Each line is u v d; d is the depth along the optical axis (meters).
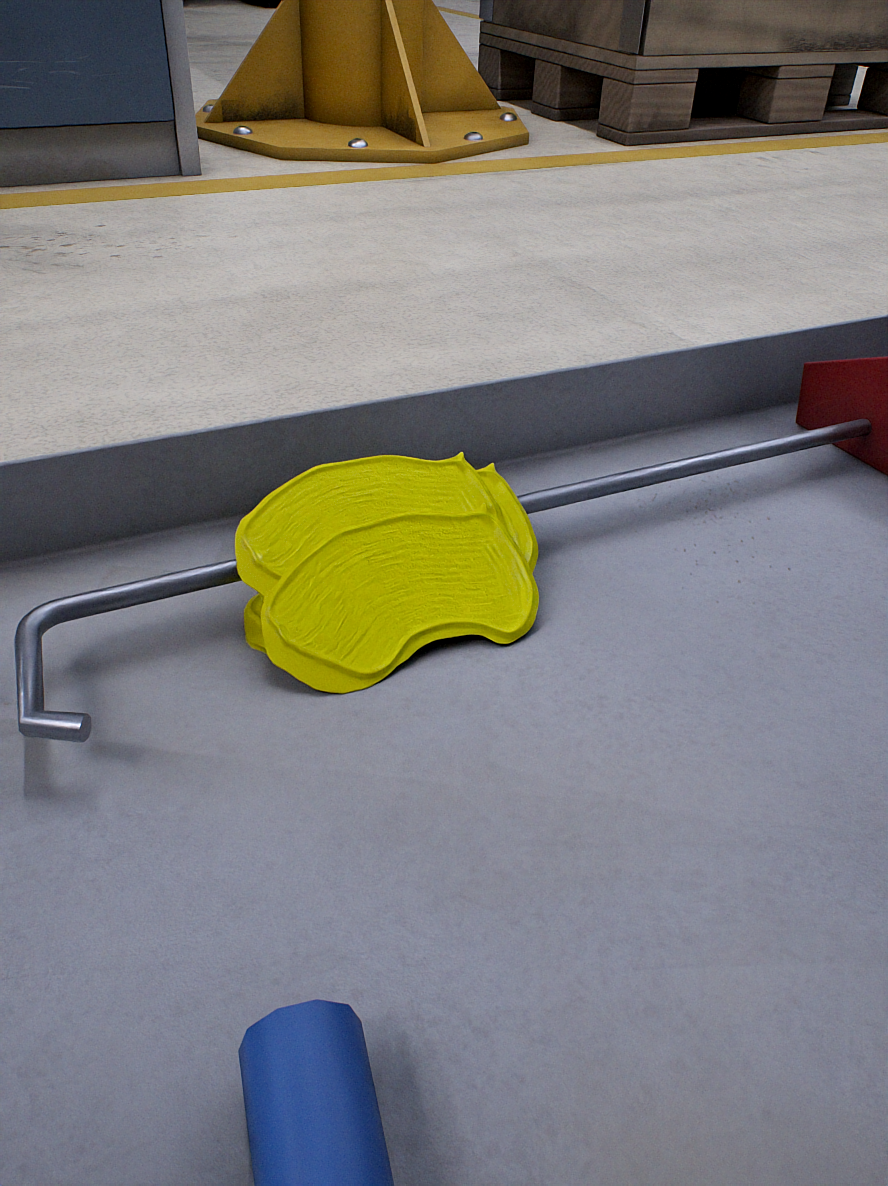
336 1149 0.169
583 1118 0.198
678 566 0.367
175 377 0.832
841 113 1.963
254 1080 0.183
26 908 0.234
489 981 0.223
